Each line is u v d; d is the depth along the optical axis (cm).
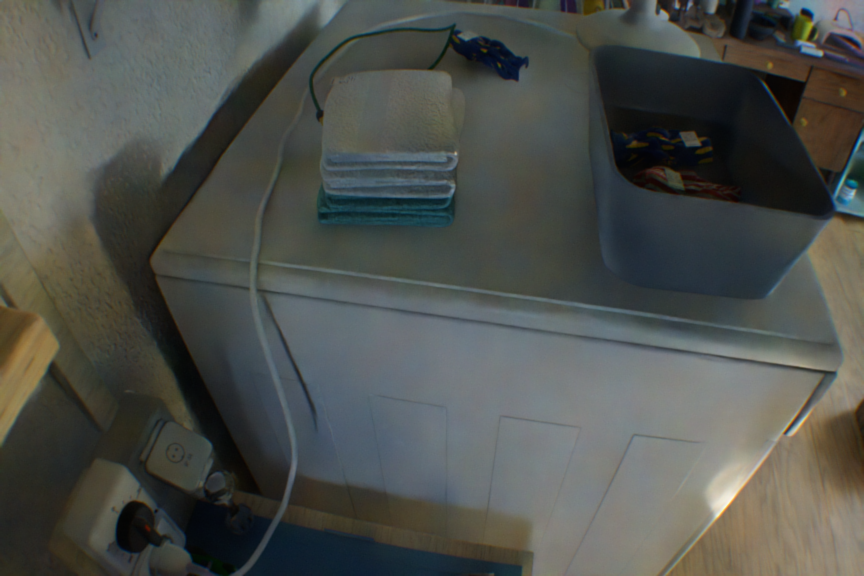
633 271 39.8
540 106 58.7
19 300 34.2
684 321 39.3
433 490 62.2
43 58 34.1
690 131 52.3
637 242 37.5
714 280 38.9
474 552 59.3
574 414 47.5
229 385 55.6
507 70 62.5
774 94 224.9
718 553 143.8
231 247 44.6
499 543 69.6
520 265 42.8
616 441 49.2
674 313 39.5
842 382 179.7
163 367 56.5
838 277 215.3
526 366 44.3
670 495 54.2
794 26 195.1
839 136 203.9
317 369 50.2
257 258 42.9
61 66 36.2
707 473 50.4
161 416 49.7
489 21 75.1
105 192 44.1
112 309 47.1
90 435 45.1
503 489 59.0
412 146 41.4
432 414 51.3
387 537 60.5
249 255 43.9
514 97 60.0
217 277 44.1
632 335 39.6
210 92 58.6
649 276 39.7
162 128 51.0
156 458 46.9
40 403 38.6
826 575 135.8
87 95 39.7
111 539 37.5
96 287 44.5
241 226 46.3
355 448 59.1
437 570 57.7
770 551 142.6
